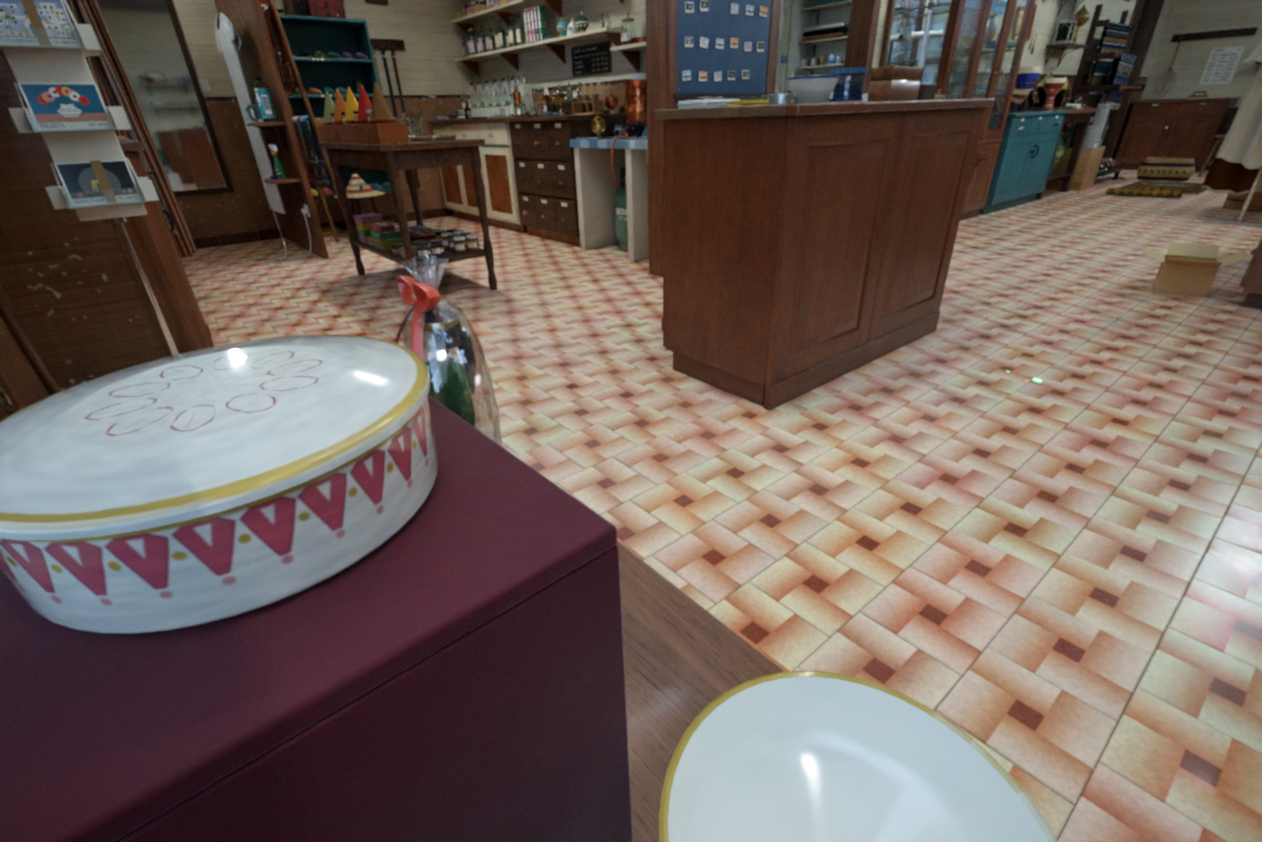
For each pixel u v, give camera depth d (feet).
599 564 0.882
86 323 6.372
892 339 7.642
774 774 1.220
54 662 0.686
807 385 6.679
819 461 5.419
